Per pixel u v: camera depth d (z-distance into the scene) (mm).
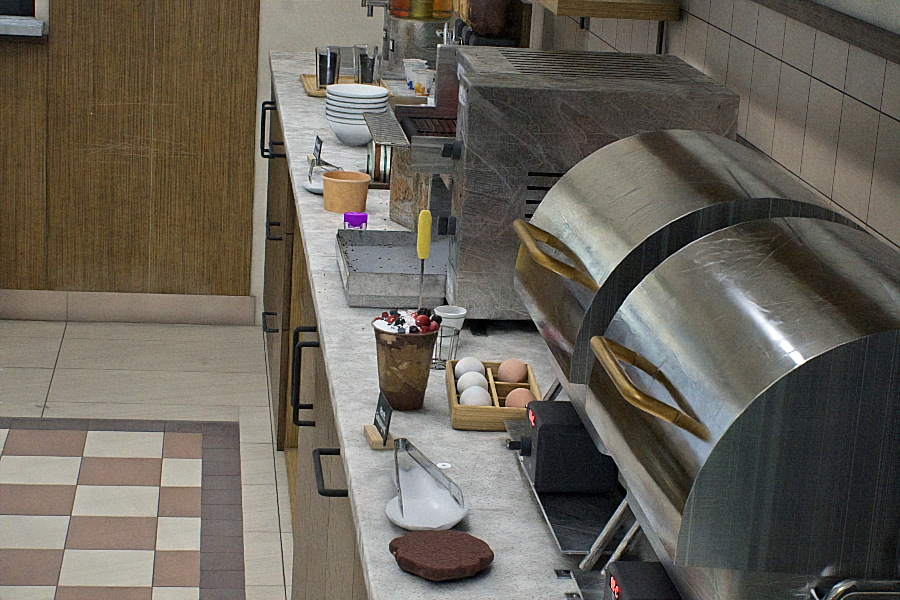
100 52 5892
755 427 1557
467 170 2931
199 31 5910
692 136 2361
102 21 5868
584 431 2229
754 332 1653
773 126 2943
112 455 4948
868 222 2512
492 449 2474
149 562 4300
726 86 3215
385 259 3288
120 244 6057
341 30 5971
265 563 4334
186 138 5993
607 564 2025
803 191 2122
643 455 1714
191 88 5954
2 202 5979
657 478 1659
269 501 4703
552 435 2225
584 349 2042
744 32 3118
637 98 2932
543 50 3322
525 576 2082
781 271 1756
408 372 2578
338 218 3713
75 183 5990
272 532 4513
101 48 5890
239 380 5623
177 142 5993
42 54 5874
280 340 4716
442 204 3371
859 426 1567
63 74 5897
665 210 2060
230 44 5932
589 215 2211
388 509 2220
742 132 3112
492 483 2353
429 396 2671
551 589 2052
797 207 2028
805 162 2782
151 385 5526
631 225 2081
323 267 3336
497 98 2907
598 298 2029
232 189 6052
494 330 3016
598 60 3238
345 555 2525
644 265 2025
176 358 5793
